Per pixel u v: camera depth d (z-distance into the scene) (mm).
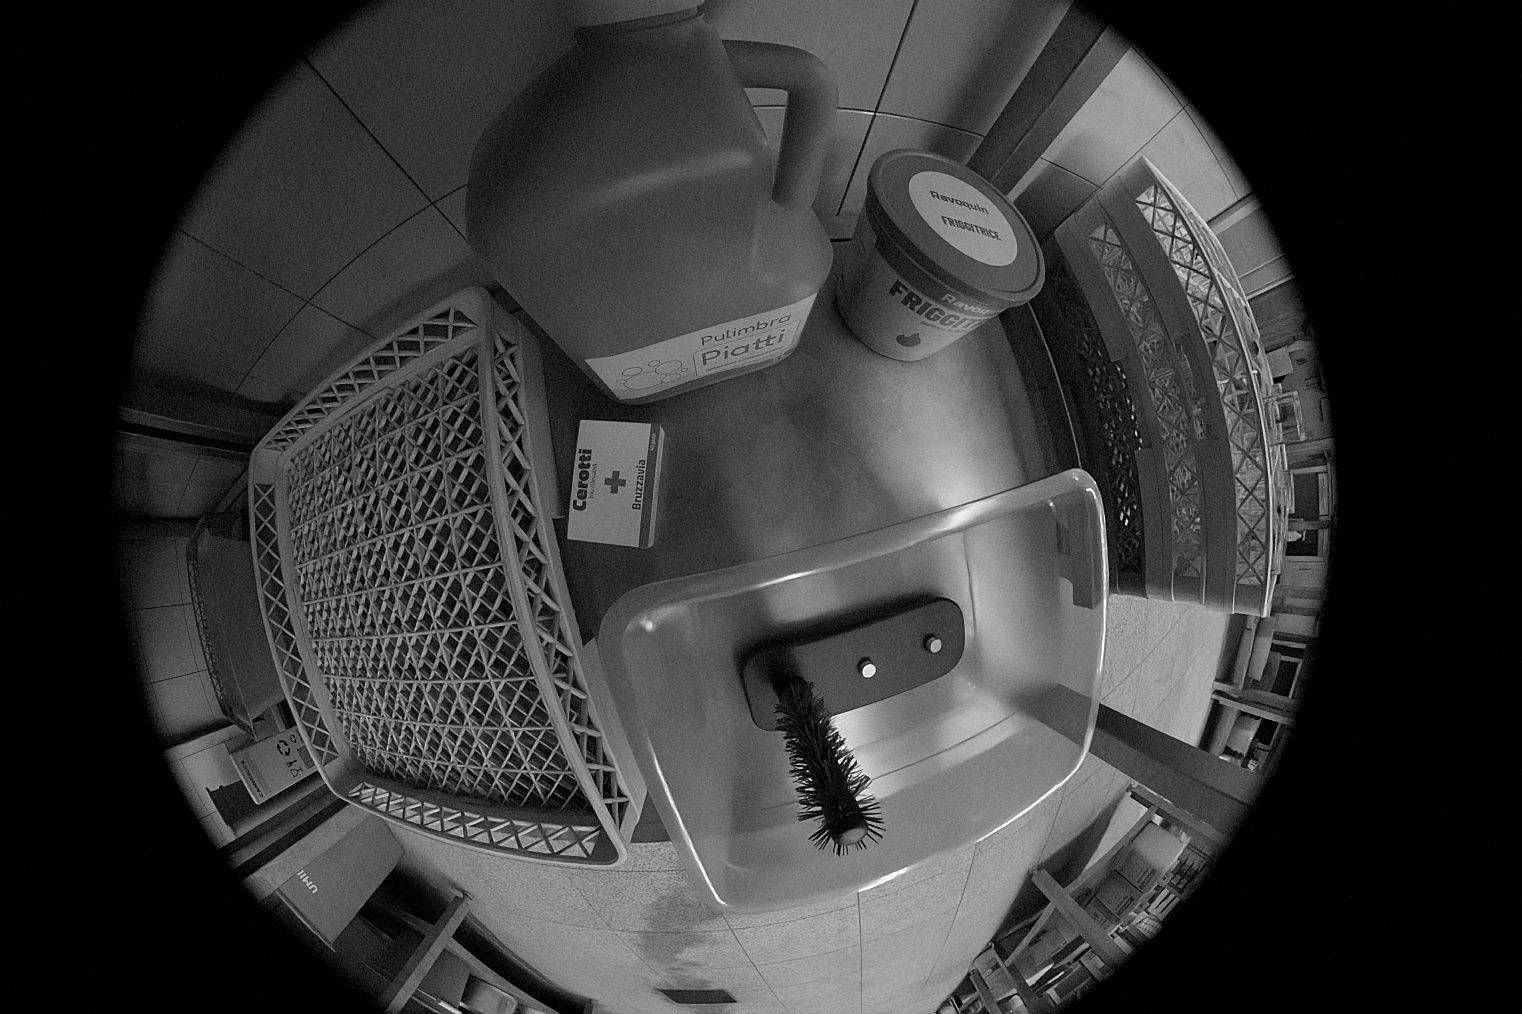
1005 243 175
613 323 173
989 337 323
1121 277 251
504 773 303
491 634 311
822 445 318
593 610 312
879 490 316
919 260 179
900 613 289
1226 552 121
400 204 170
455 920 344
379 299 263
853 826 117
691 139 86
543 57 103
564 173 85
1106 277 219
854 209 346
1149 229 123
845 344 322
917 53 114
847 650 287
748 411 319
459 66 78
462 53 68
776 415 319
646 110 75
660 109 76
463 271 296
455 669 293
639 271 138
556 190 89
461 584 313
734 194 108
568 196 92
